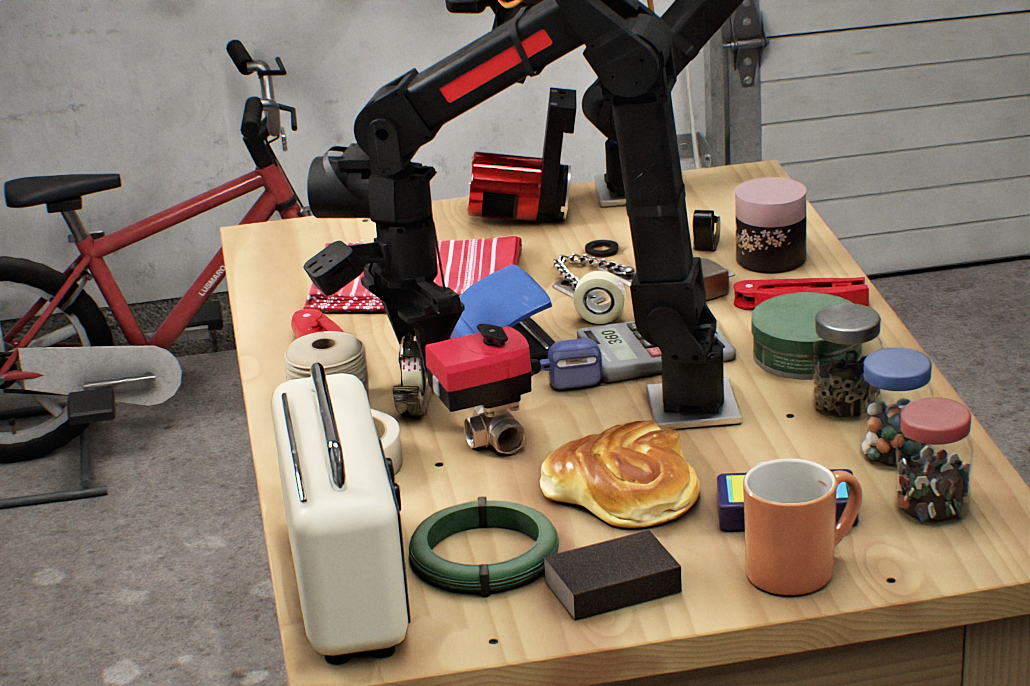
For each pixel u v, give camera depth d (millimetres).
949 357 4116
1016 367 4064
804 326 2253
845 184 4325
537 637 1859
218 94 4077
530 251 2570
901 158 4322
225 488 3829
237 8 4011
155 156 4107
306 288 2513
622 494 1994
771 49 4172
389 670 1827
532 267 2530
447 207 2701
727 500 1989
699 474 2088
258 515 3740
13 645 3417
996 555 1929
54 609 3506
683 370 2155
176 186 4140
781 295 2321
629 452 2030
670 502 1995
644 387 2252
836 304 2172
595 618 1880
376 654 1843
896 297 4359
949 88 4274
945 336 4194
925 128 4303
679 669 1862
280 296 2498
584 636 1856
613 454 2031
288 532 2035
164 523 3732
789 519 1852
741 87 4194
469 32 4112
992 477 2050
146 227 3792
